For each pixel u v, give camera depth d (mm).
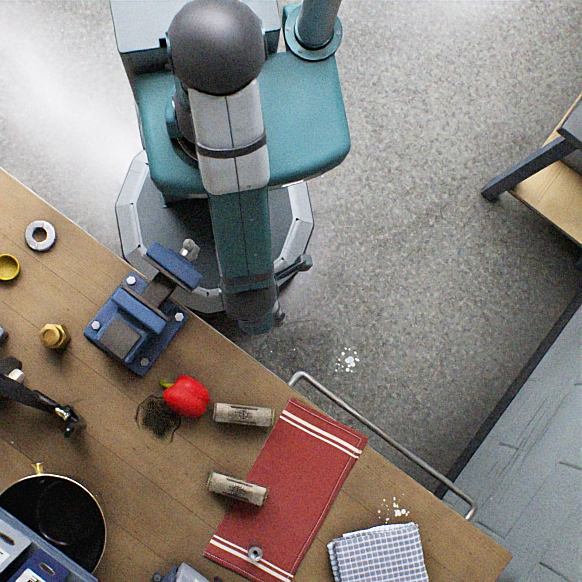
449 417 2697
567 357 2445
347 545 1696
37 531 1705
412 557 1696
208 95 852
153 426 1742
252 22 831
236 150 884
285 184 1342
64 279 1747
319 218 2705
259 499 1693
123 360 1656
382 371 2690
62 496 1717
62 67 2674
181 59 829
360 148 2728
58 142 2659
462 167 2749
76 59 2679
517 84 2779
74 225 1755
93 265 1753
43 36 2675
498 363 2719
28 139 2653
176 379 1751
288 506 1750
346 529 1758
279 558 1742
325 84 1322
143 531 1728
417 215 2729
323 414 1769
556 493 1931
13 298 1737
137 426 1740
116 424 1737
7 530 1201
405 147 2739
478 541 1777
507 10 2792
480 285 2730
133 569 1722
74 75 2675
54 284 1745
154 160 1297
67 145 2661
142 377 1746
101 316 1732
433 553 1768
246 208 954
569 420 2139
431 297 2716
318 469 1759
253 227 981
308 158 1313
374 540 1696
